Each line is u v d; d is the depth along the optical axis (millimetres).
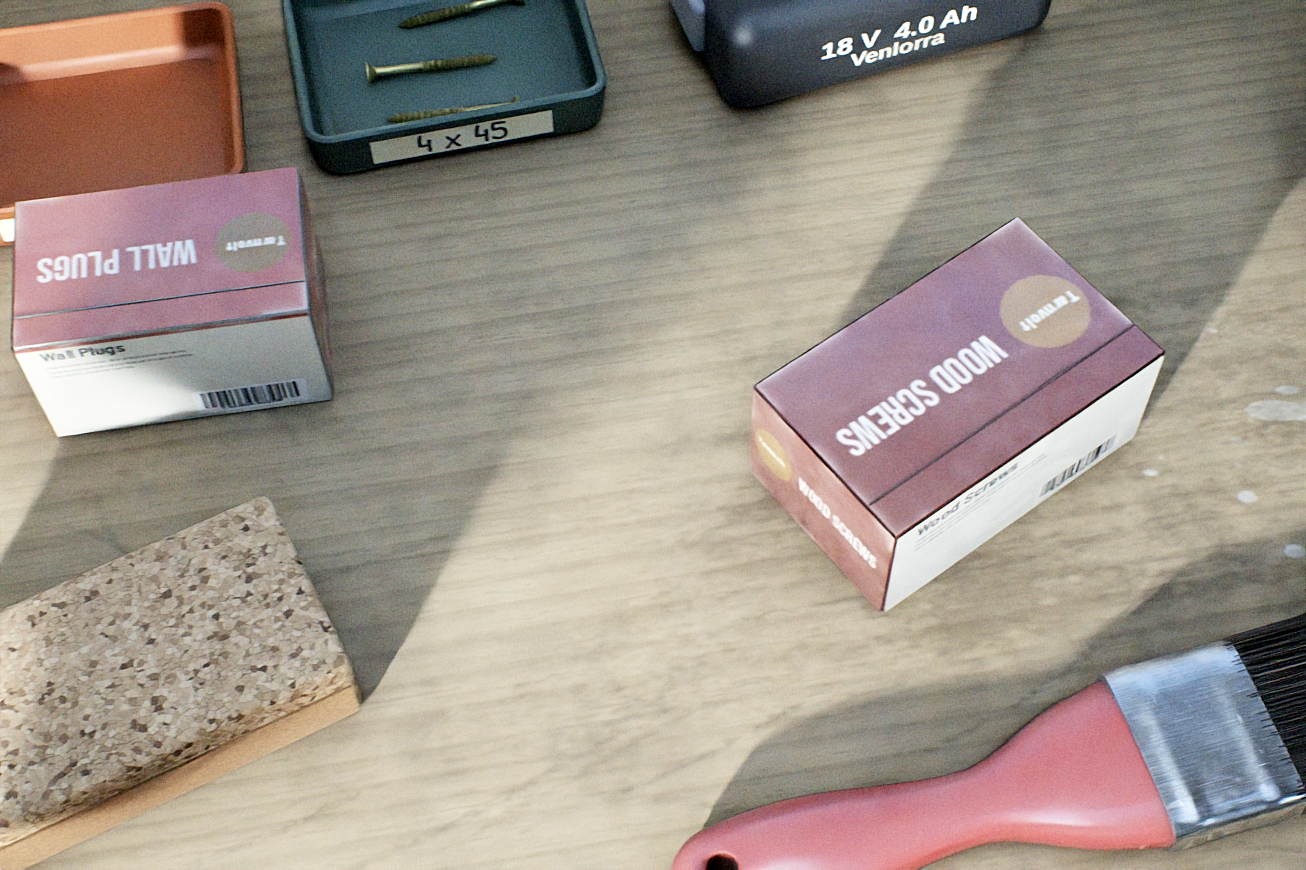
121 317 561
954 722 544
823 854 509
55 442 597
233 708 518
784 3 631
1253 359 606
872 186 645
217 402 594
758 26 628
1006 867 522
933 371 549
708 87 669
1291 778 516
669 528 578
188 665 525
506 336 615
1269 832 526
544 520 580
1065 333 556
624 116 662
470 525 580
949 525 541
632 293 623
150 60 673
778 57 639
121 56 672
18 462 594
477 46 675
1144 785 517
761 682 551
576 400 602
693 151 654
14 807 505
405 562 573
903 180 646
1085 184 644
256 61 678
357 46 676
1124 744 523
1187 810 512
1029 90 666
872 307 619
